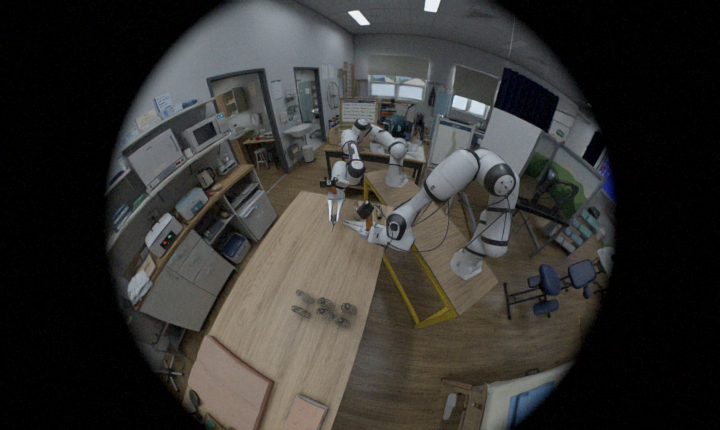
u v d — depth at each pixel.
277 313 0.570
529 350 0.790
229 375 0.316
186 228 0.891
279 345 0.478
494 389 0.370
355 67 4.347
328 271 0.719
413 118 4.991
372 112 1.934
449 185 0.418
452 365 0.938
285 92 2.171
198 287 1.011
